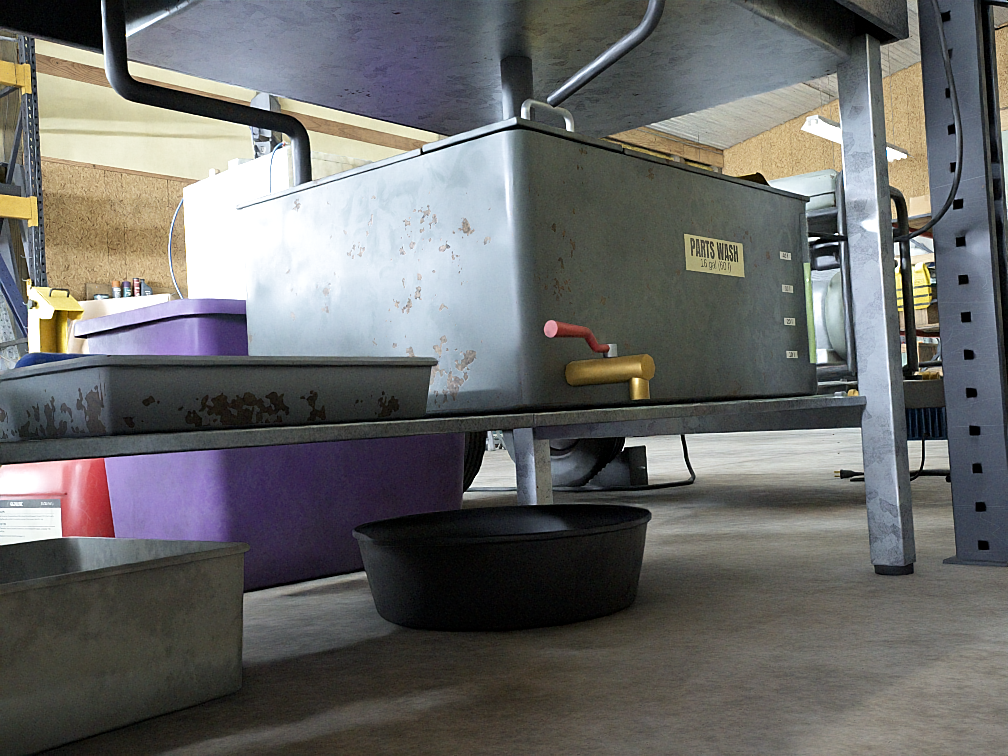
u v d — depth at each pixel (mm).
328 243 1132
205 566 911
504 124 964
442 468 1799
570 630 1122
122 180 8758
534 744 741
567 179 1006
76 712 814
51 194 8300
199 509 1494
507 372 965
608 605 1179
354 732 795
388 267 1070
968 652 936
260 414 738
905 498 1365
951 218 1433
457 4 1122
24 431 727
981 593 1206
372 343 1087
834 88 14711
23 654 782
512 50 1271
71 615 813
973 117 1414
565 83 960
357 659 1043
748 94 1508
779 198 1337
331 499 1628
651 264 1106
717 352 1196
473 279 992
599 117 1579
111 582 840
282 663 1046
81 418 673
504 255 966
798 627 1075
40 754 792
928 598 1192
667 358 1117
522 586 1125
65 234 8362
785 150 15648
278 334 1192
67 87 8623
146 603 864
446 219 1015
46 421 704
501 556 1118
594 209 1036
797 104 14981
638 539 1216
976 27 1412
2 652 770
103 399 654
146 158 9107
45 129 8461
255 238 1218
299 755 748
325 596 1446
